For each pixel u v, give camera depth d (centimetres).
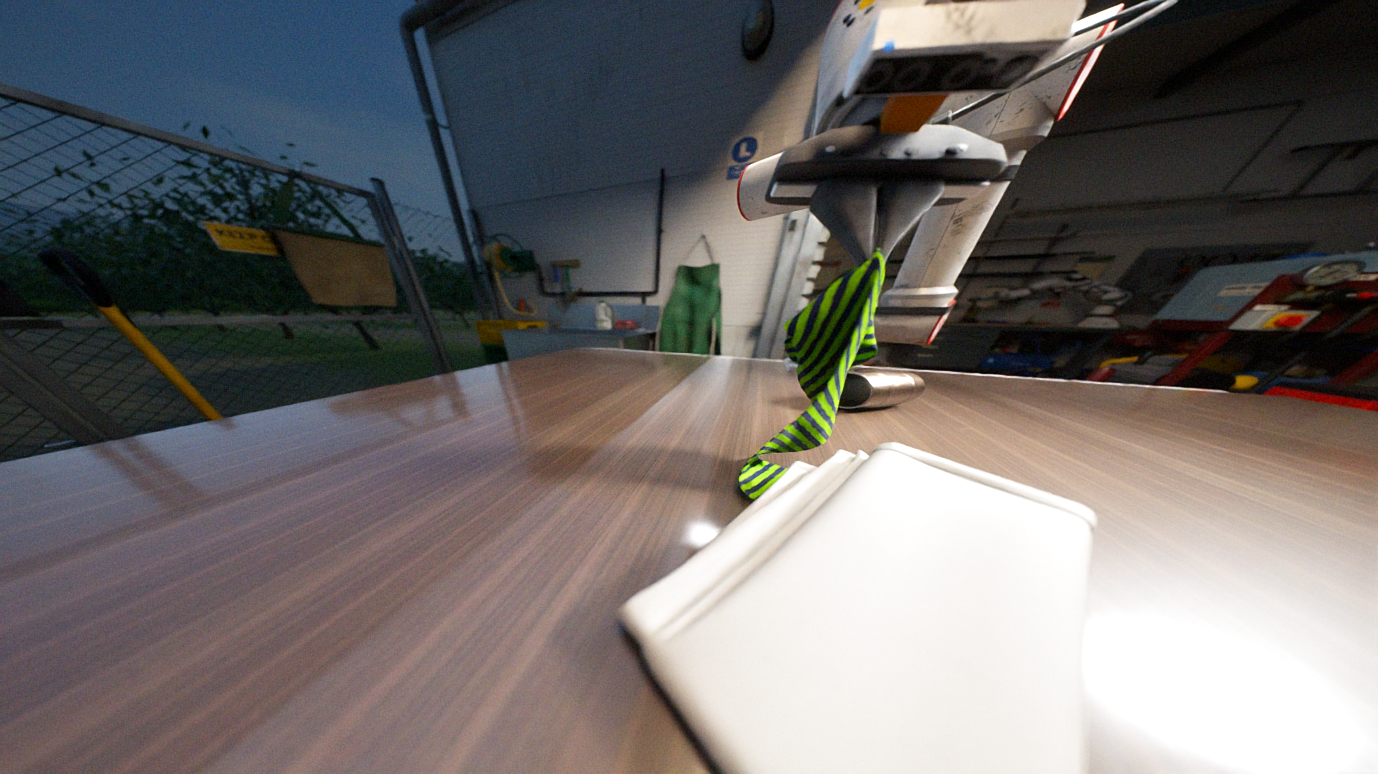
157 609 14.7
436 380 60.7
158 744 10.2
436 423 38.5
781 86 120.1
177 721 10.8
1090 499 24.4
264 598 15.4
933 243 50.0
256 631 13.8
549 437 34.7
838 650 10.9
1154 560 18.4
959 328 272.7
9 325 86.0
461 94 168.7
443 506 22.6
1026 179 253.5
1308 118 197.3
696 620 12.1
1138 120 220.6
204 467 27.5
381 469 27.5
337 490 24.4
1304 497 25.0
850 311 19.5
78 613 14.5
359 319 159.3
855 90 16.1
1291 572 17.7
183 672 12.2
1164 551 19.1
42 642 13.3
